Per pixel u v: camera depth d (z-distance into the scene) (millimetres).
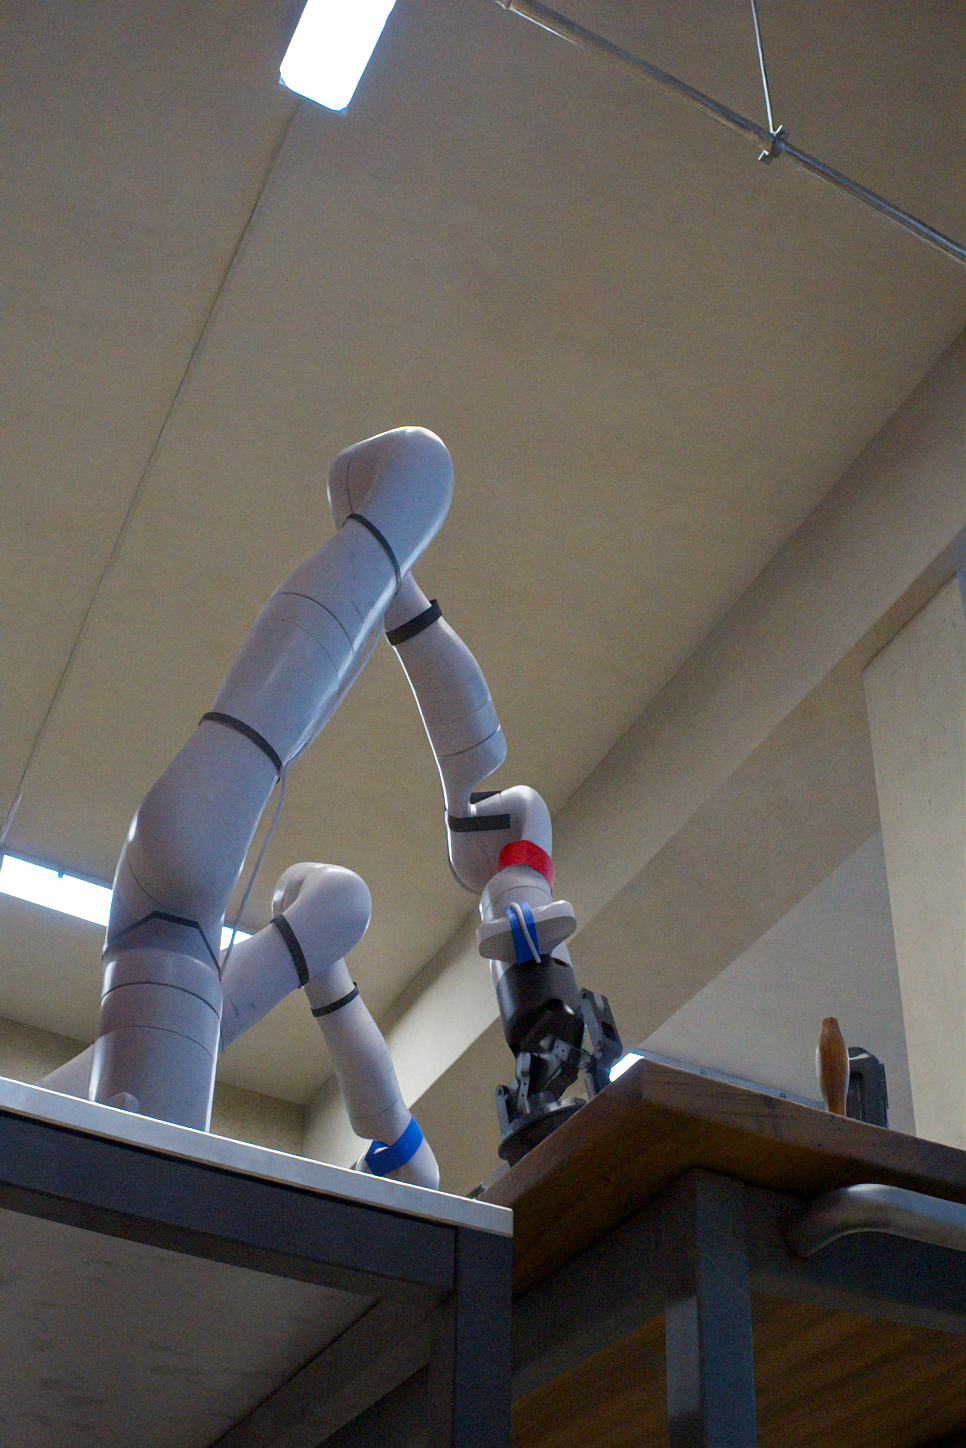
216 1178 888
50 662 4687
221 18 3186
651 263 3600
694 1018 6098
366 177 3459
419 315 3731
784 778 4196
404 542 1437
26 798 5194
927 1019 3308
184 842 1185
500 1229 949
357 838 5290
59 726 4909
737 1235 959
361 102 3324
